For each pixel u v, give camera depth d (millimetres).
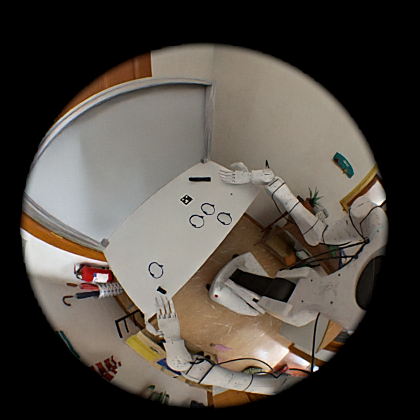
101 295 593
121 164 320
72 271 389
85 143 128
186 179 662
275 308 236
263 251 1276
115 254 444
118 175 342
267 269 1176
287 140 448
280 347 603
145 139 325
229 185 651
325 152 275
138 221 529
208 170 708
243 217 1474
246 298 649
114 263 424
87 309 372
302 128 293
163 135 375
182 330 847
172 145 461
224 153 939
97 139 160
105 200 352
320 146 280
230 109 505
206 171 702
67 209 184
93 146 165
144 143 337
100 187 296
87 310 363
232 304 710
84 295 426
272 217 1121
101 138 170
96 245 378
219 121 660
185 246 485
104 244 431
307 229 315
